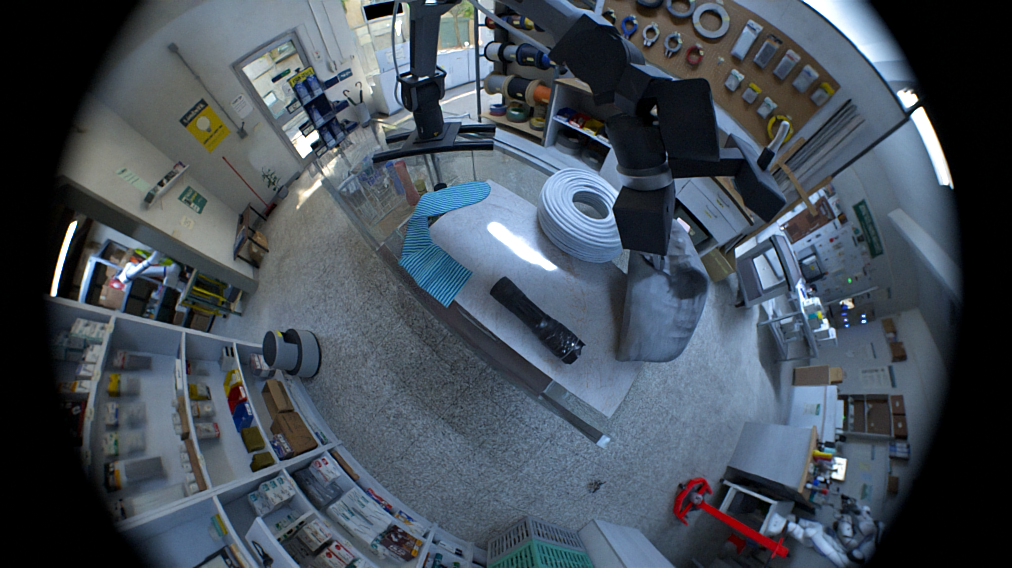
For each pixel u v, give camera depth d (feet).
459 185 1.213
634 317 0.817
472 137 1.550
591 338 0.911
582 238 0.893
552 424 3.315
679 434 2.922
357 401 3.228
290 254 4.449
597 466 2.866
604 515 2.200
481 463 2.961
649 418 3.220
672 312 0.796
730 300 4.321
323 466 1.745
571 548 1.409
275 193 5.349
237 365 1.379
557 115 4.355
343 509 1.277
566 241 0.956
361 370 3.503
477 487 2.707
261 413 1.545
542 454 3.059
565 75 4.113
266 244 4.519
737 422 2.611
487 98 7.932
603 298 0.982
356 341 3.721
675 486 2.214
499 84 4.763
